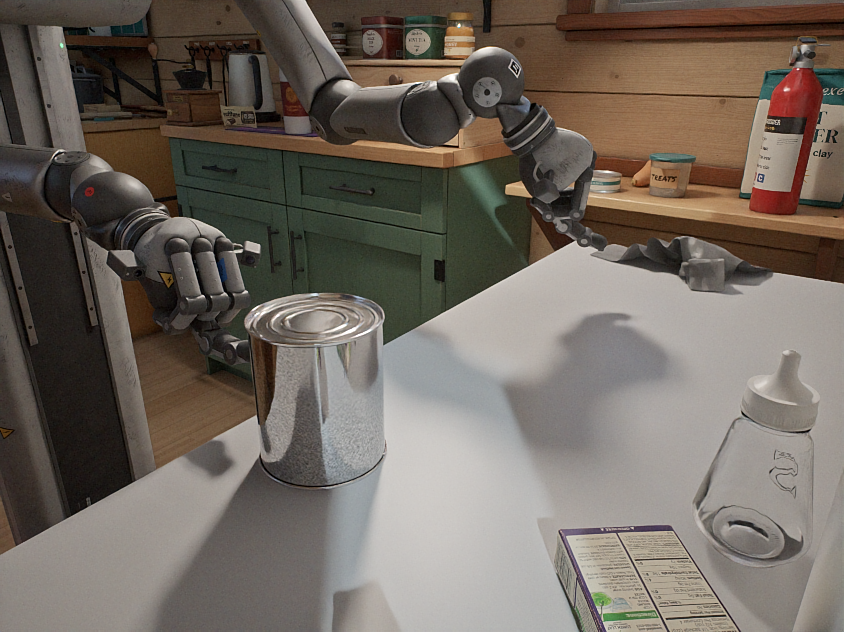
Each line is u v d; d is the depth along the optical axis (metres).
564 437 0.526
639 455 0.502
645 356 0.675
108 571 0.383
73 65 2.993
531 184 0.752
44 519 0.987
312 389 0.427
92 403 1.007
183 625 0.347
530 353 0.680
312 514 0.433
